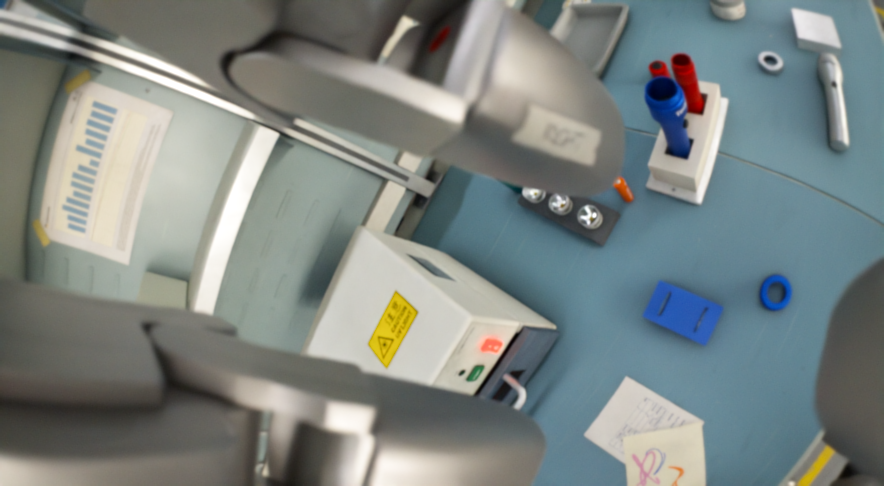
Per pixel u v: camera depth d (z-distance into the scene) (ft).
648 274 1.072
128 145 1.006
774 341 0.675
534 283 1.404
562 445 1.083
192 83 1.046
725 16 0.907
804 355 0.575
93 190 0.955
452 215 1.871
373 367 1.094
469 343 0.923
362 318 1.212
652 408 0.908
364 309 1.218
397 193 1.913
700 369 0.839
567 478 1.011
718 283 0.877
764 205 0.797
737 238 0.857
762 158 0.816
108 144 0.935
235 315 1.667
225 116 1.252
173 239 1.311
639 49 1.271
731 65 0.921
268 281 1.722
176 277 1.381
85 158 0.876
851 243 0.508
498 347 0.988
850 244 0.511
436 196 2.012
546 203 1.409
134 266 1.213
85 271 1.029
